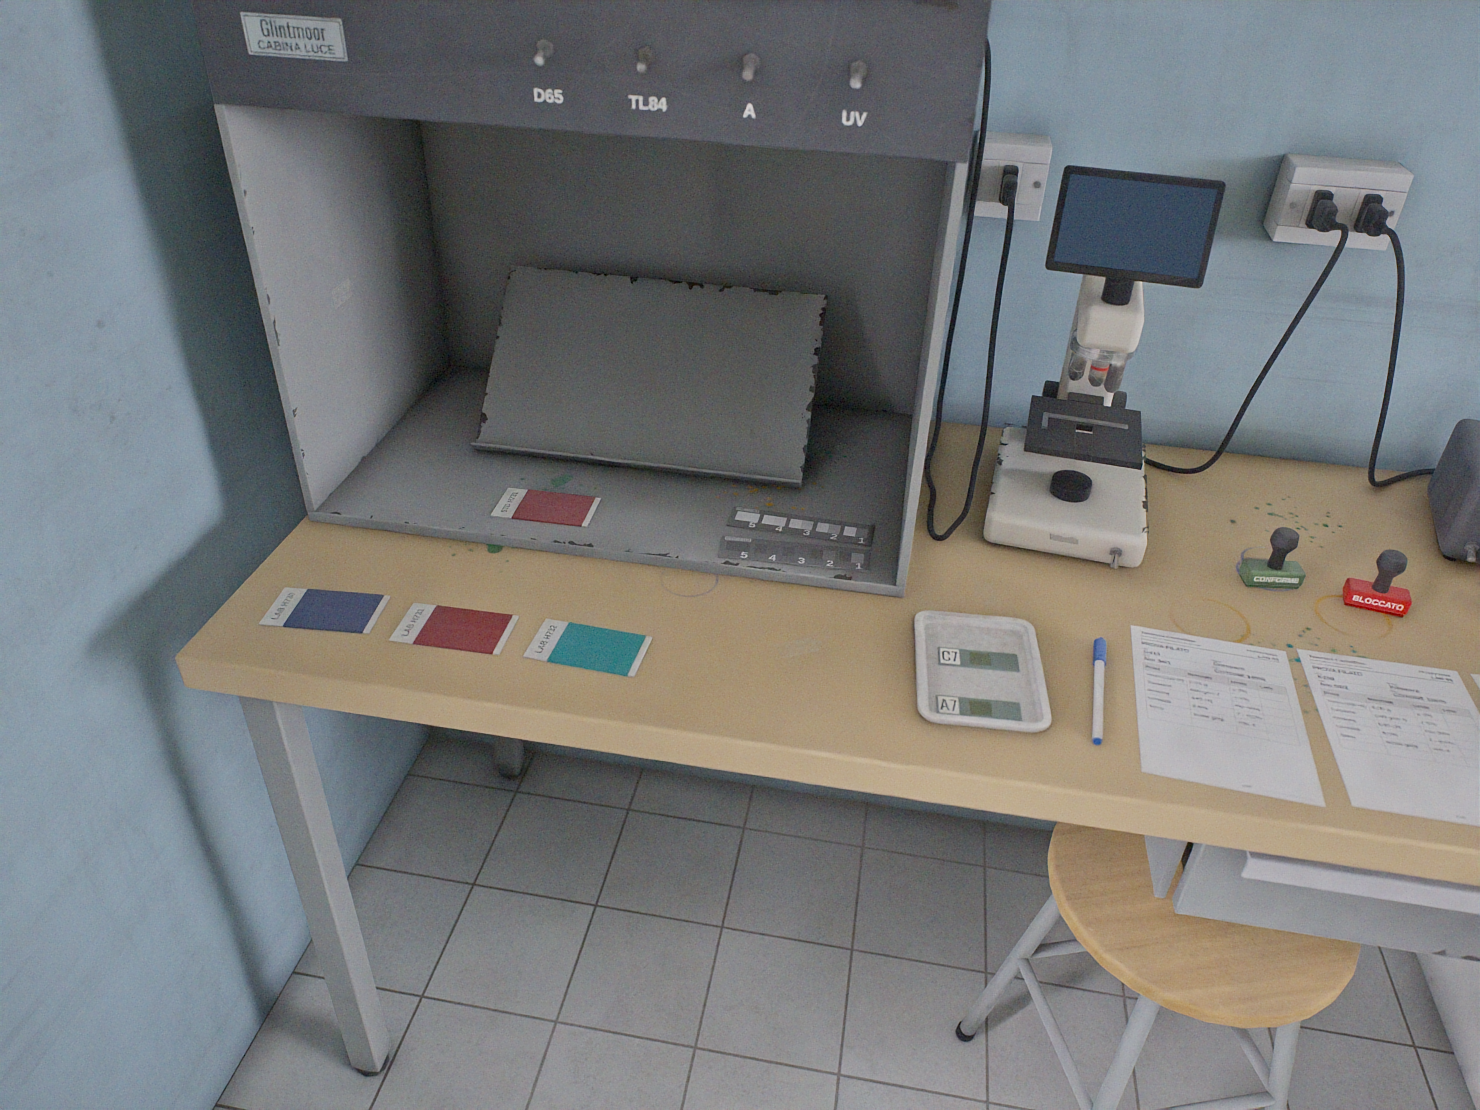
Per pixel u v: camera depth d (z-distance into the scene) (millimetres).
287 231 1086
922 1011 1571
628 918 1686
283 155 1063
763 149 1285
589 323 1342
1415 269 1255
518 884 1731
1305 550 1229
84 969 1144
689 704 991
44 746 1047
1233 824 906
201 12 922
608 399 1321
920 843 1824
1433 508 1277
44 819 1059
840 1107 1452
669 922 1682
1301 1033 1561
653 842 1809
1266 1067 1275
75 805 1100
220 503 1277
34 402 982
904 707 996
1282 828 899
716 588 1136
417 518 1202
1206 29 1159
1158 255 1055
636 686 1008
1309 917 992
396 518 1201
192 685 1041
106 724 1130
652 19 862
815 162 1283
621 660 1034
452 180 1374
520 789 1896
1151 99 1205
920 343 1384
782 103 880
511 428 1327
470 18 886
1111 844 1218
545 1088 1461
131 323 1092
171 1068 1322
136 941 1224
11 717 1002
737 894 1728
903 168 1269
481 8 881
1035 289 1345
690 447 1299
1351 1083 1501
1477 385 1316
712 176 1313
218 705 1324
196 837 1313
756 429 1294
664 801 1883
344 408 1243
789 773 965
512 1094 1453
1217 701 1015
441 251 1430
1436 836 889
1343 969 1095
